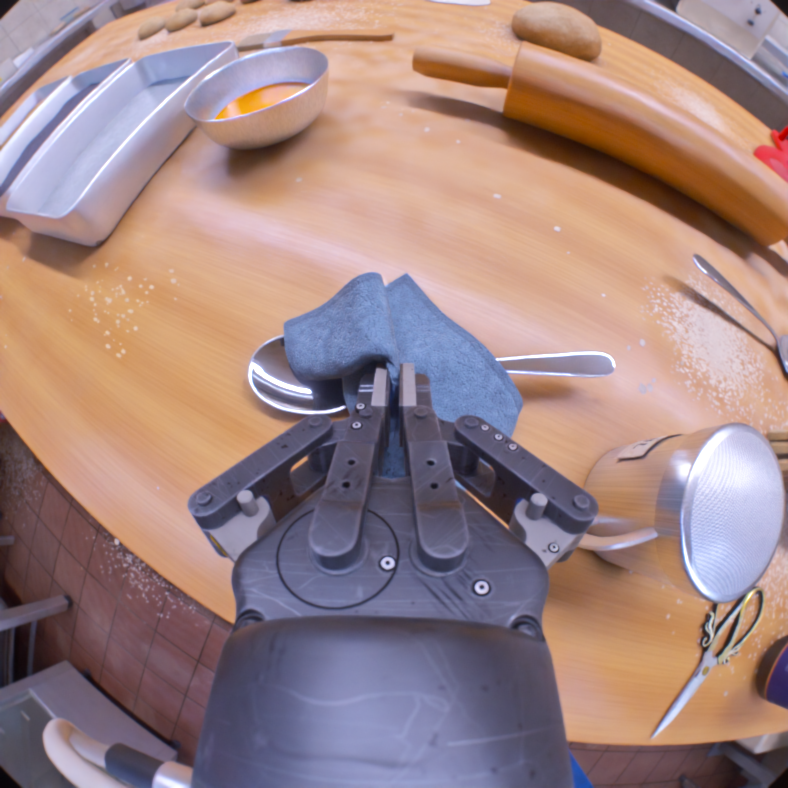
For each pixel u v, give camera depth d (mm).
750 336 197
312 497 99
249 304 206
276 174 232
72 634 898
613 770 740
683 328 198
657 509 108
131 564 986
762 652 137
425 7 321
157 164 236
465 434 120
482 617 68
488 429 122
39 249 233
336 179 228
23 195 210
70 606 915
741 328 199
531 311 202
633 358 194
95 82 287
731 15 389
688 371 192
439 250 212
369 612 70
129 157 204
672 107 167
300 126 216
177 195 233
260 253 215
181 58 250
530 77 187
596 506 91
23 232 243
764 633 142
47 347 205
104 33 440
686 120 166
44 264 227
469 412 172
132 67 244
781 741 367
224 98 227
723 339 196
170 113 216
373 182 227
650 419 185
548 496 95
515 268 209
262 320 203
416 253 212
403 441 136
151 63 255
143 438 188
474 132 240
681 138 173
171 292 210
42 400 195
